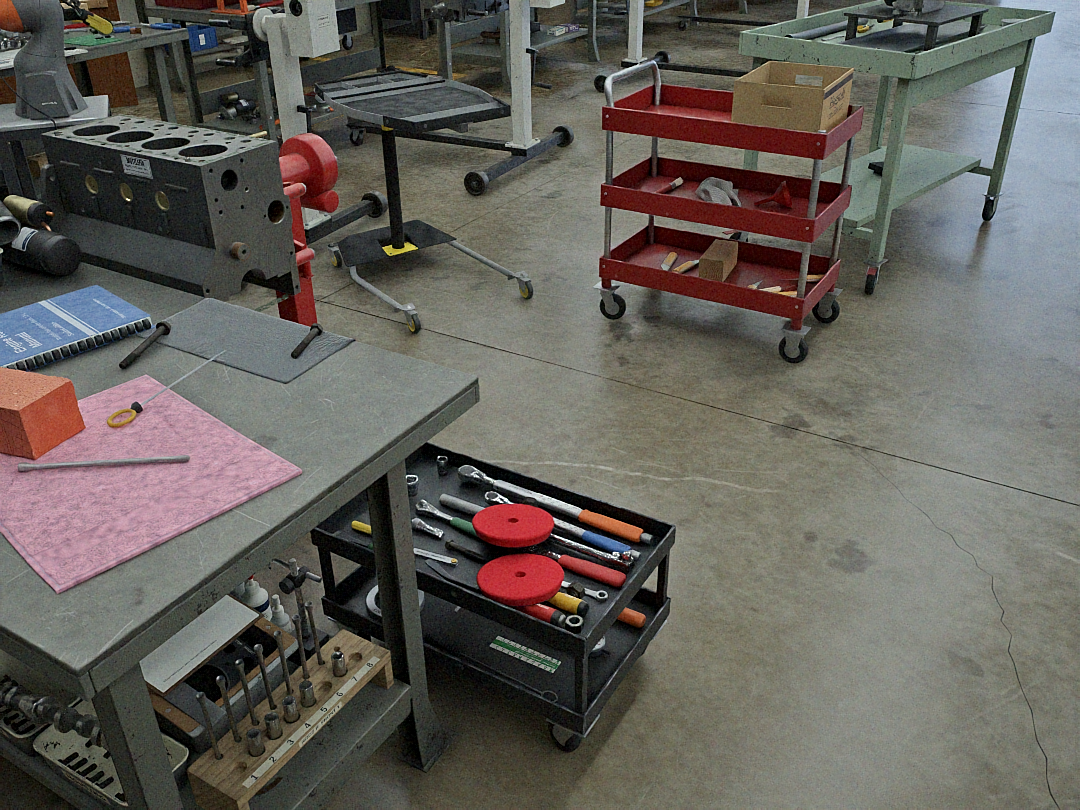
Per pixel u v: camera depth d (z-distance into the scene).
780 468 2.750
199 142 1.883
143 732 1.204
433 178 5.175
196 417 1.380
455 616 2.061
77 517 1.177
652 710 1.992
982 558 2.396
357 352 1.558
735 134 3.035
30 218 1.837
